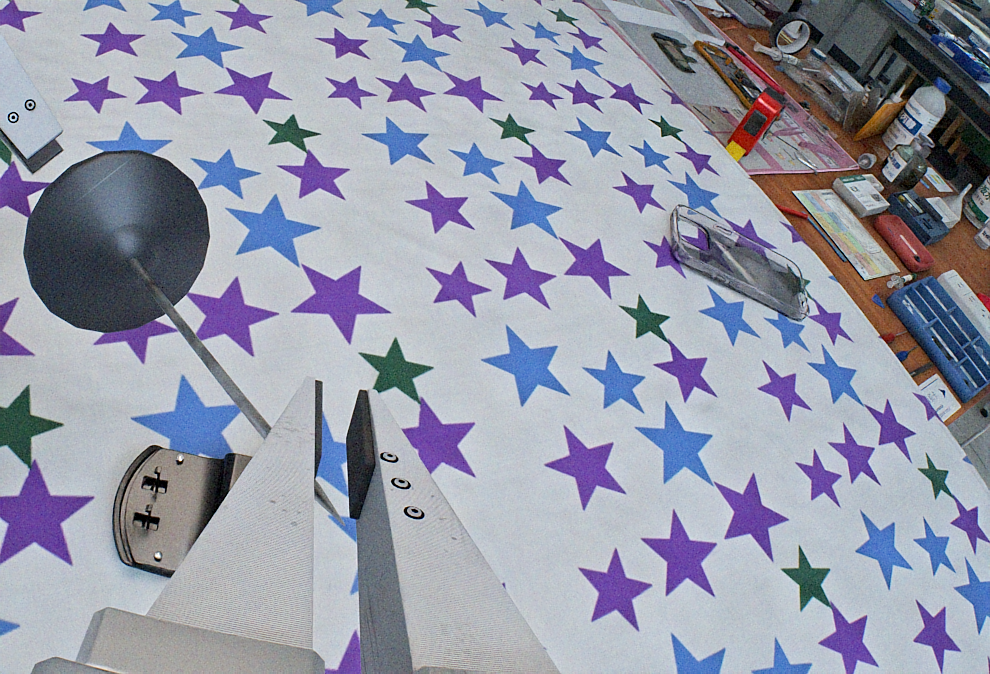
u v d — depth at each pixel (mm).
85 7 648
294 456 125
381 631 97
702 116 1015
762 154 985
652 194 658
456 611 90
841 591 381
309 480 118
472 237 548
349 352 442
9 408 358
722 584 374
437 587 95
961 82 1904
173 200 253
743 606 364
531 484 402
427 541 107
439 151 618
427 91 683
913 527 431
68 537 318
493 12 857
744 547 396
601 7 1217
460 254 531
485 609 92
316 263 489
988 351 766
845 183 968
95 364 391
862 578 391
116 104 558
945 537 428
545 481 405
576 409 450
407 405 424
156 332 418
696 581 373
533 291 521
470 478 396
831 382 528
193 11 686
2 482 328
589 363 482
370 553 118
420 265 512
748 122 924
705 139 772
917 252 916
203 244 268
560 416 443
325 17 739
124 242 239
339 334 450
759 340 544
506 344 478
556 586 357
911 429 509
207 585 86
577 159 666
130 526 319
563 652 329
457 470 399
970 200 1081
